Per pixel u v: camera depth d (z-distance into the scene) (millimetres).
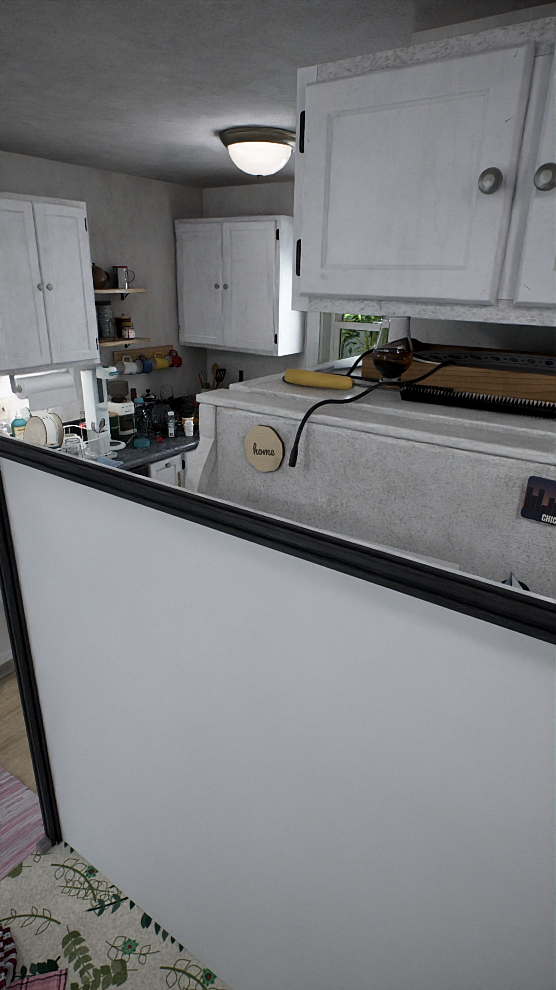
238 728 629
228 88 1709
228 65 1519
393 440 720
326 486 796
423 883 533
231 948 781
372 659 491
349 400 822
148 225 3476
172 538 600
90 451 3093
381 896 572
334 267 952
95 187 3127
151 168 3070
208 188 3743
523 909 474
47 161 2876
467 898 506
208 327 3678
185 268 3646
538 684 409
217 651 611
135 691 733
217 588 582
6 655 2615
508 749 438
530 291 793
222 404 858
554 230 756
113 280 3357
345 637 501
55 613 797
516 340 1356
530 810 443
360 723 520
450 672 449
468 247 824
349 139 880
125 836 872
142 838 841
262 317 3418
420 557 745
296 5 1172
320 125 894
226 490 906
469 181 802
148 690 714
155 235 3537
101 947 863
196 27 1287
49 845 1003
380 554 447
